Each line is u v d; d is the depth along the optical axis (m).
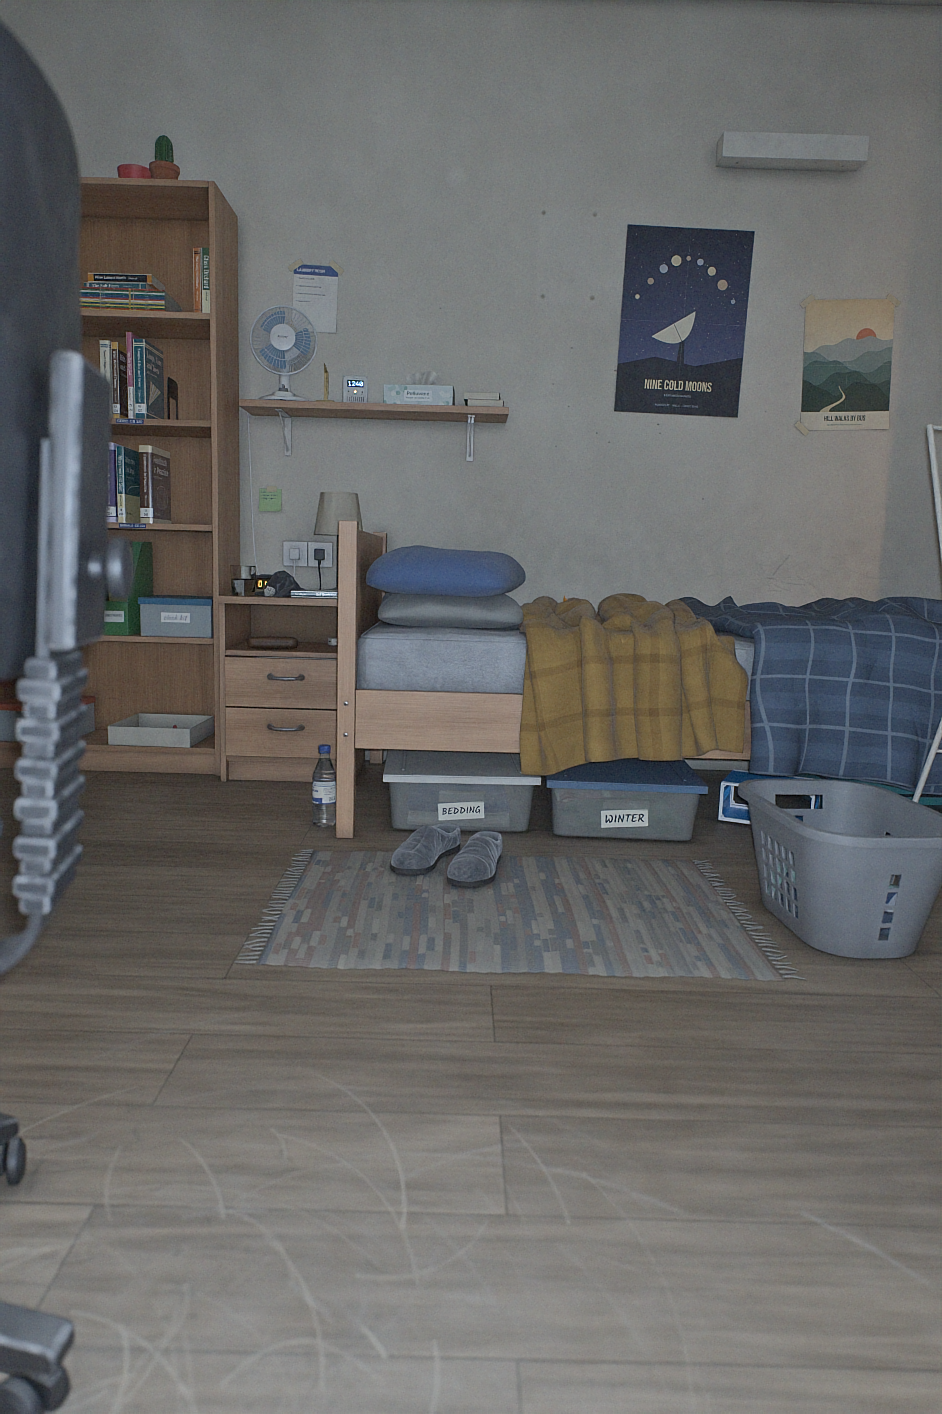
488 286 3.138
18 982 1.562
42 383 0.685
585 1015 1.506
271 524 3.259
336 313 3.151
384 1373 0.832
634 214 3.103
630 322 3.153
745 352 3.171
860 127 3.062
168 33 3.020
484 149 3.073
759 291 3.141
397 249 3.120
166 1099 1.240
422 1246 0.988
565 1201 1.064
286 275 3.133
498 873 2.173
